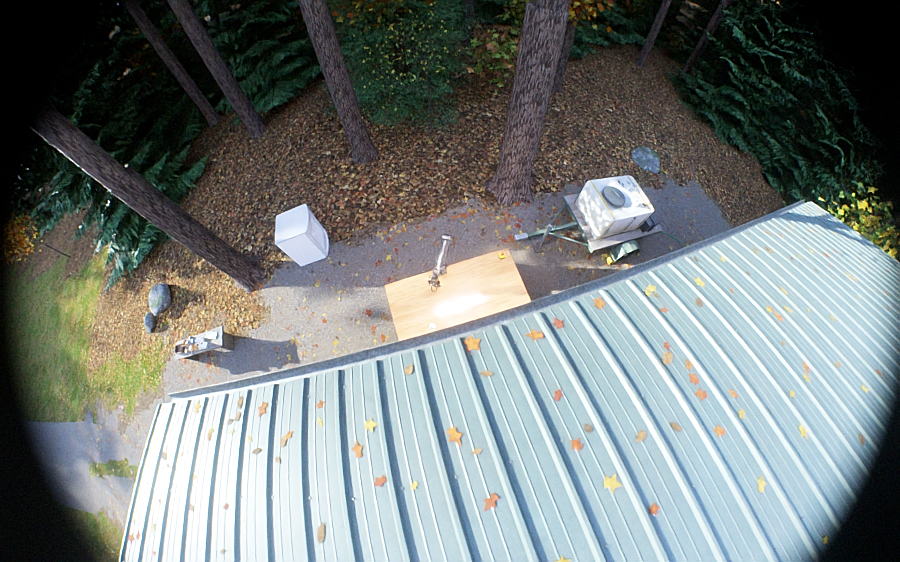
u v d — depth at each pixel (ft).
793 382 2.377
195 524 2.174
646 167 16.357
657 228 12.692
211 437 3.469
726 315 3.835
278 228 11.576
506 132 11.483
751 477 1.808
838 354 2.160
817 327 2.734
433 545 2.358
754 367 2.913
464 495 2.828
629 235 12.492
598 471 2.722
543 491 2.704
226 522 2.337
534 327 4.610
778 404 2.290
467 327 5.137
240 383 4.678
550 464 2.950
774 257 4.557
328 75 10.141
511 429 3.415
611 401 3.390
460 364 4.310
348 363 4.934
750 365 2.966
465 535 2.408
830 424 1.552
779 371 2.640
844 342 2.215
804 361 2.487
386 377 4.296
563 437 3.184
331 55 9.144
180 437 3.378
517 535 2.339
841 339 2.295
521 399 3.719
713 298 4.204
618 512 2.247
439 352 4.531
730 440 2.320
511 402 3.712
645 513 2.090
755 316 3.585
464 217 14.729
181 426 3.544
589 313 4.616
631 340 4.038
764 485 1.625
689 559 1.465
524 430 3.367
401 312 10.279
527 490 2.755
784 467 1.627
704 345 3.559
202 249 9.423
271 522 2.478
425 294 10.516
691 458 2.401
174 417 3.732
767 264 4.390
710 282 4.508
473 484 2.925
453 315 10.218
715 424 2.587
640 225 12.064
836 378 1.928
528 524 2.421
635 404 3.246
